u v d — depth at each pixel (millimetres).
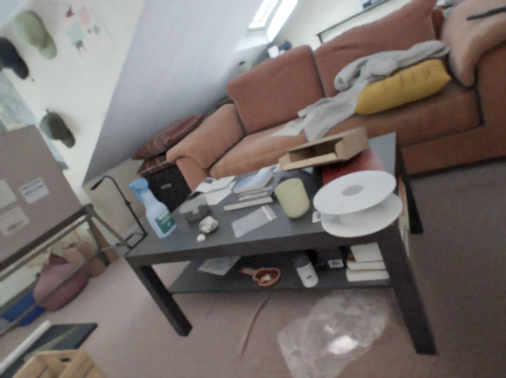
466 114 1409
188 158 2152
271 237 855
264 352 1078
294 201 858
